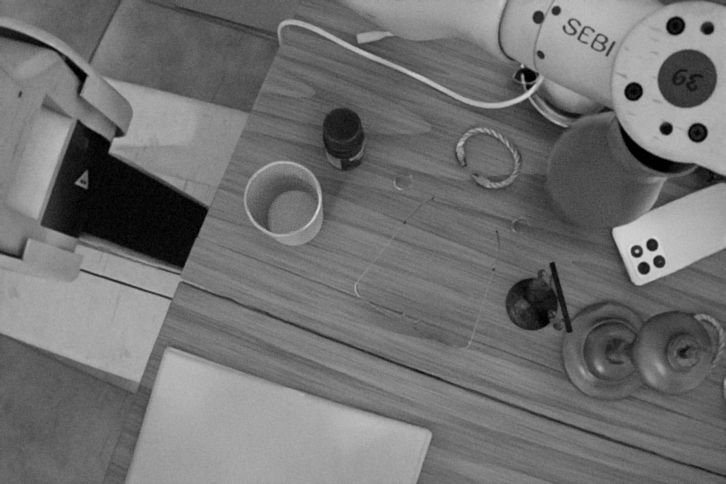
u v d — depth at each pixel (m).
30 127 0.544
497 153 0.742
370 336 0.712
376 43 0.764
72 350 1.081
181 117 1.144
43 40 0.546
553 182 0.628
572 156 0.593
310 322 0.714
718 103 0.297
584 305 0.715
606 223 0.615
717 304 0.714
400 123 0.748
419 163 0.741
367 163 0.741
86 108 0.658
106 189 0.746
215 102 1.544
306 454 0.684
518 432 0.694
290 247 0.727
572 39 0.359
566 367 0.699
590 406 0.698
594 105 0.746
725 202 0.723
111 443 1.422
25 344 1.460
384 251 0.726
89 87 0.622
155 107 1.147
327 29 0.767
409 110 0.751
